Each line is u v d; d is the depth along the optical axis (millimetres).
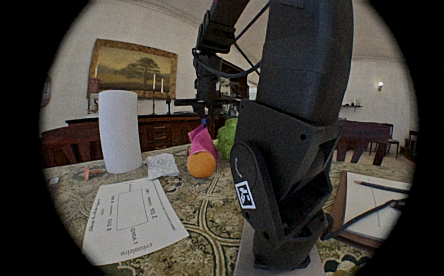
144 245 85
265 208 54
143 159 371
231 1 131
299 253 53
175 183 241
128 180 222
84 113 828
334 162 302
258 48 2984
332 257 59
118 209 127
